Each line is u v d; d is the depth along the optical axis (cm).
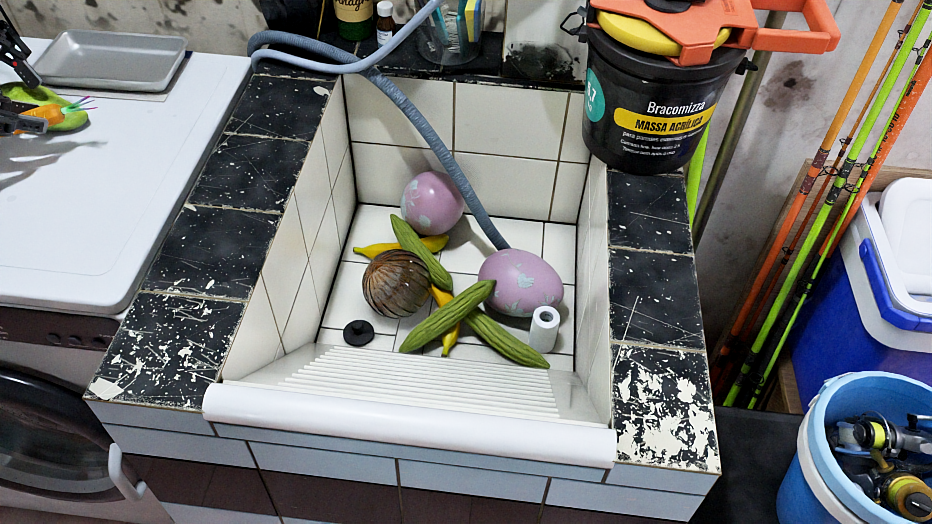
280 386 80.7
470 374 103.1
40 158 108.6
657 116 94.3
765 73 116.5
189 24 133.9
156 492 96.4
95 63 123.9
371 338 120.1
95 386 78.7
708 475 74.4
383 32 119.0
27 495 150.2
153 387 78.8
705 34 86.7
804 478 105.9
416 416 76.3
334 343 120.2
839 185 121.6
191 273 89.5
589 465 75.7
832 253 131.0
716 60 88.8
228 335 83.6
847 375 106.7
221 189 99.5
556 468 77.3
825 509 102.3
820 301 138.7
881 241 119.4
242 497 94.2
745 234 144.2
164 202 103.3
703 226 133.0
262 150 105.0
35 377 107.2
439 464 80.1
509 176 132.3
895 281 113.7
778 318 157.7
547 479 79.7
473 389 92.4
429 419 76.1
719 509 119.9
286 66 119.0
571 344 121.2
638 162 101.5
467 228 138.4
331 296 126.7
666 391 80.1
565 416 84.8
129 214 101.4
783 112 121.7
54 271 94.4
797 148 126.8
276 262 95.9
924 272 123.9
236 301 87.0
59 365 105.3
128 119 115.1
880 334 115.5
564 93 117.3
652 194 101.0
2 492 150.6
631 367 82.0
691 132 98.1
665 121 94.9
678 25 87.9
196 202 97.7
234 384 80.7
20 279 93.4
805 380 142.6
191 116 116.0
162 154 109.8
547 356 119.5
